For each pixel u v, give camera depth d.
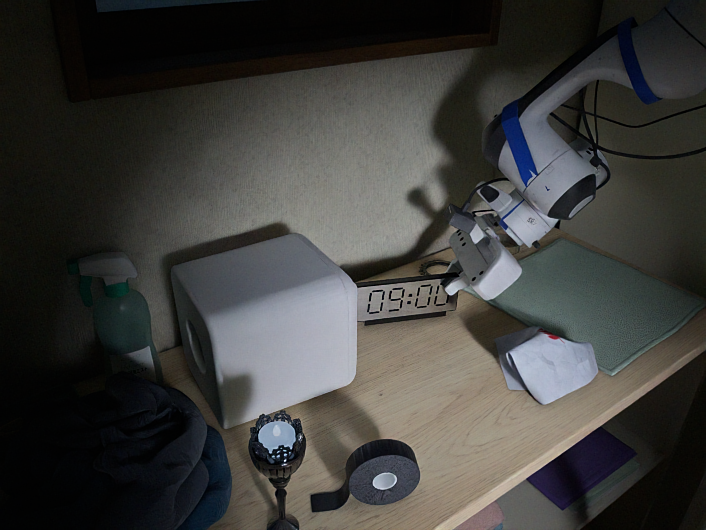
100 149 0.782
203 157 0.874
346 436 0.813
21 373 0.844
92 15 0.799
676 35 0.697
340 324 0.811
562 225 1.466
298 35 0.960
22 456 0.663
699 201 1.174
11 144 0.716
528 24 1.155
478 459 0.782
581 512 1.141
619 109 1.259
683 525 1.164
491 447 0.800
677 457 1.374
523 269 1.201
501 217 0.964
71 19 0.688
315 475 0.755
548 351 0.878
